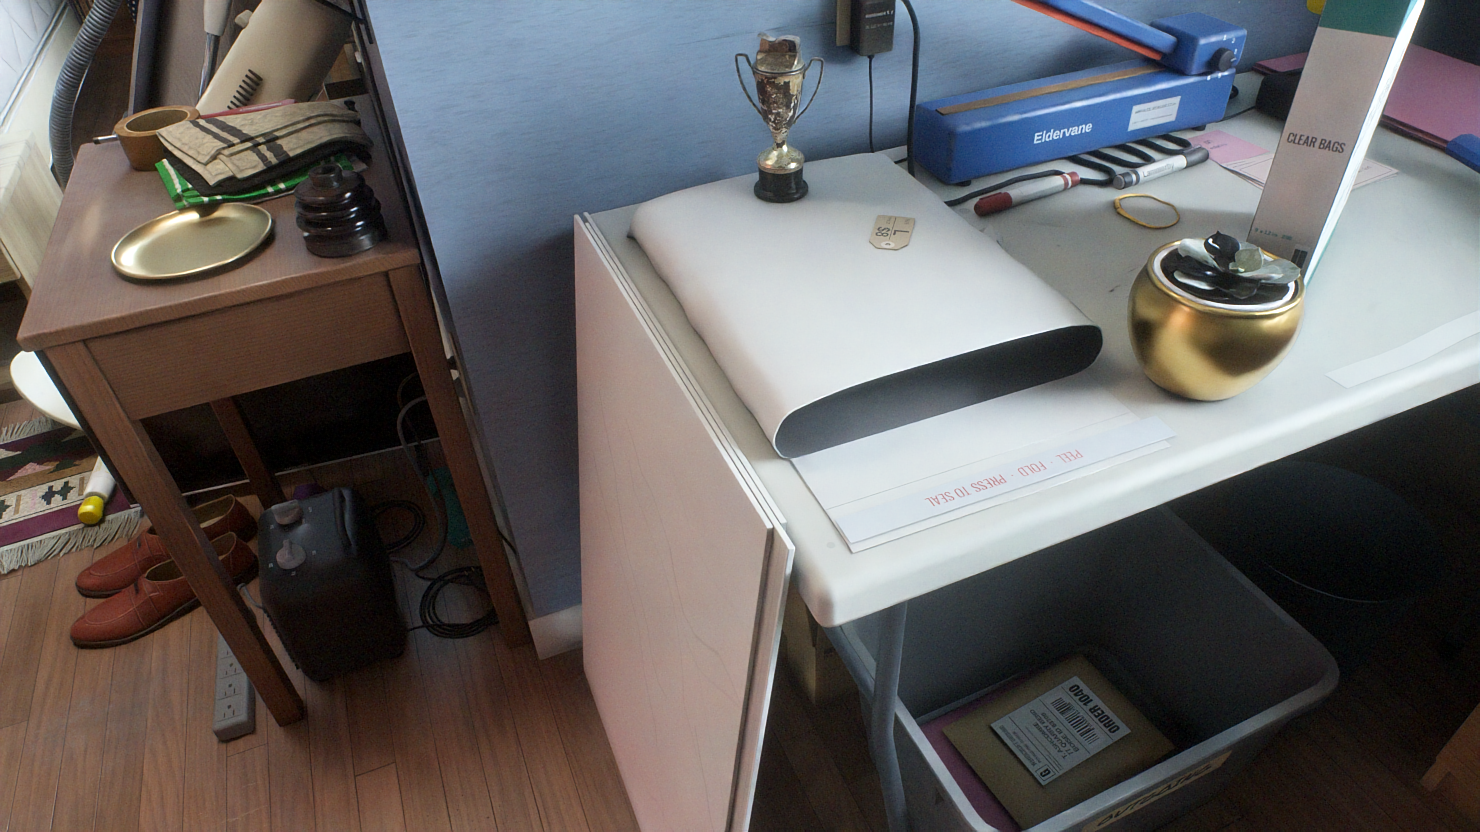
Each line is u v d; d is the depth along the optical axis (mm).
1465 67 1264
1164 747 1244
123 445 1050
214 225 1100
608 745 1359
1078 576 1350
